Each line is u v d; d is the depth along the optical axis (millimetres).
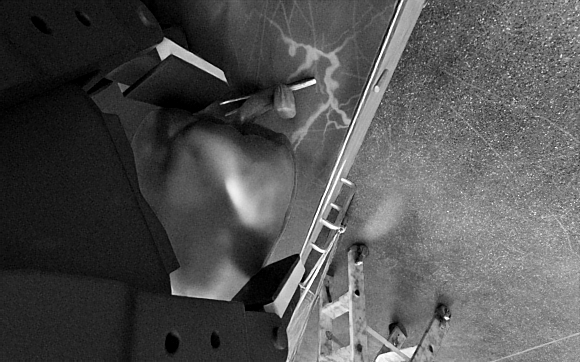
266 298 78
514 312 1392
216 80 101
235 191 88
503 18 792
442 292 1554
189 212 90
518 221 1113
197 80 95
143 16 68
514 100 890
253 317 64
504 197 1084
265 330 66
